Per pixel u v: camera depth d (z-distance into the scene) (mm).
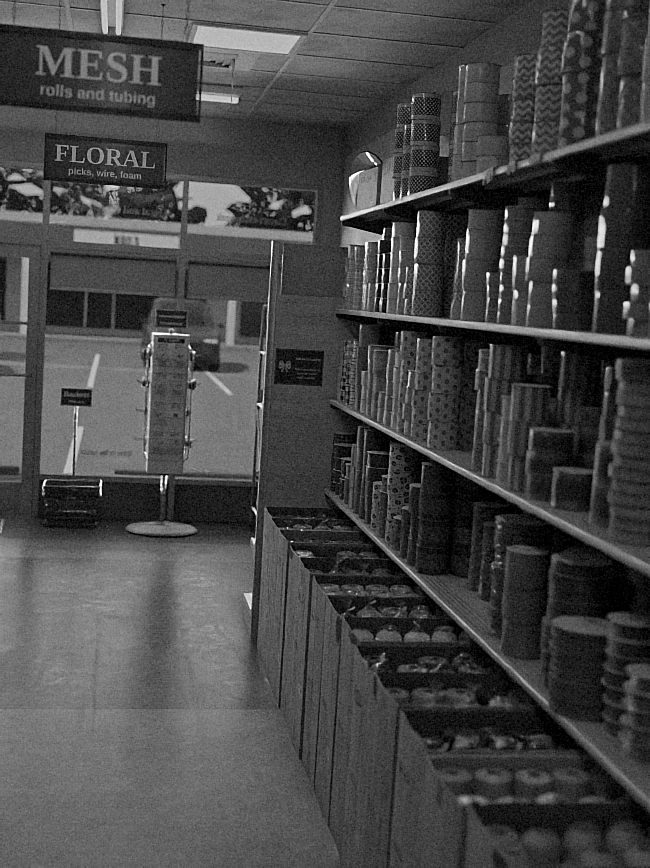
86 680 5804
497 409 3847
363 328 5935
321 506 6674
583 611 3268
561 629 3120
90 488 9407
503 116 4337
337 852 4161
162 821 4319
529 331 3473
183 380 9273
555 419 3754
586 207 4334
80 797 4479
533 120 3720
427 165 5031
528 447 3595
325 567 5208
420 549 4668
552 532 3796
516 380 3833
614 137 2936
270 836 4252
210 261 9754
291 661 5304
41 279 9553
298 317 6535
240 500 10031
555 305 3332
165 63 3534
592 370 3586
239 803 4511
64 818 4296
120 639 6512
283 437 6595
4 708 5359
